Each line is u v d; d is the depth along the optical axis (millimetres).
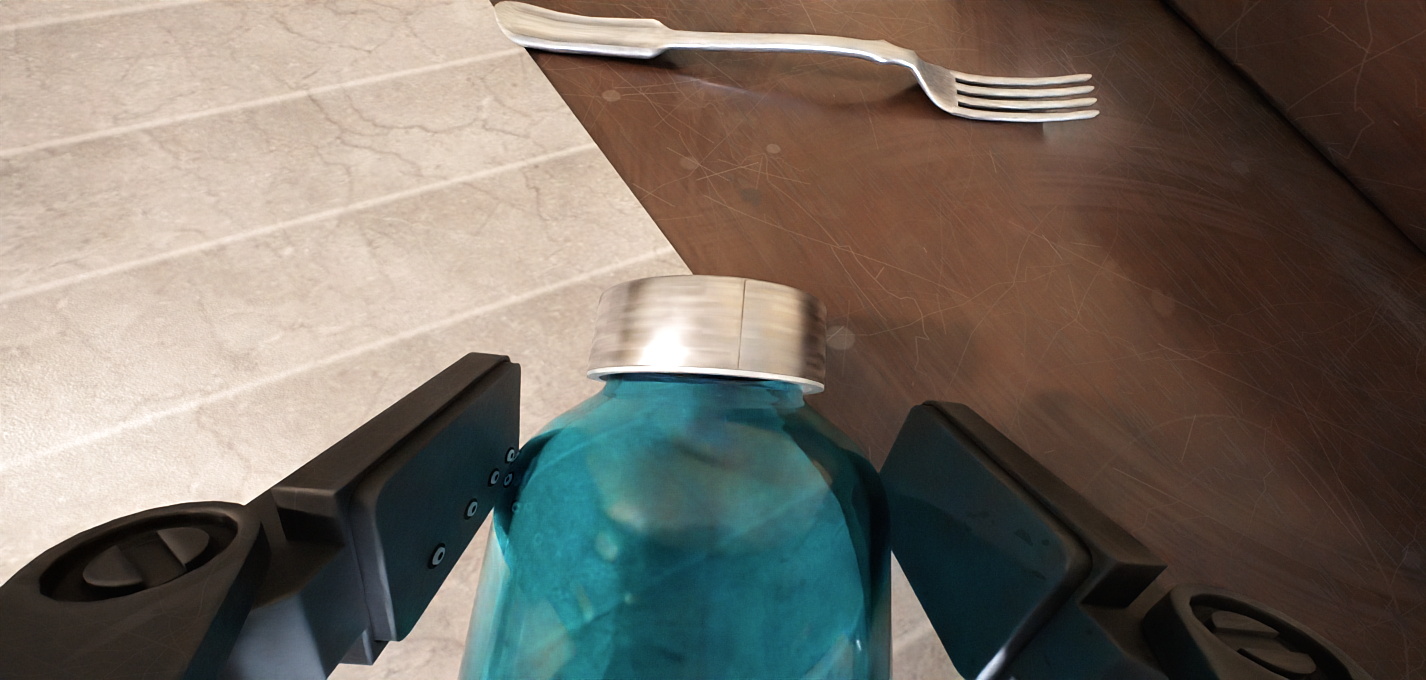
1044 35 184
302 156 126
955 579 62
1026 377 141
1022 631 51
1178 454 141
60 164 116
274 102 129
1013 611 52
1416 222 177
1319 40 172
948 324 142
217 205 119
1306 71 178
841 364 133
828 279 140
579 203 134
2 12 124
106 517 98
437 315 119
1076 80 167
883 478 85
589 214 133
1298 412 152
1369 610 137
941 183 156
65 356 105
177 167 120
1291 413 152
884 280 143
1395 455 153
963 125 165
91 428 102
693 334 72
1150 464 139
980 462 61
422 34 141
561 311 124
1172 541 133
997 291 148
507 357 75
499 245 127
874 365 135
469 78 140
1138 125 178
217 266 115
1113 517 133
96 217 114
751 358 72
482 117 137
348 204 124
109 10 129
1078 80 167
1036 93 167
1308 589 136
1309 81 179
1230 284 163
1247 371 154
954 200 155
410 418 52
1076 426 139
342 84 133
